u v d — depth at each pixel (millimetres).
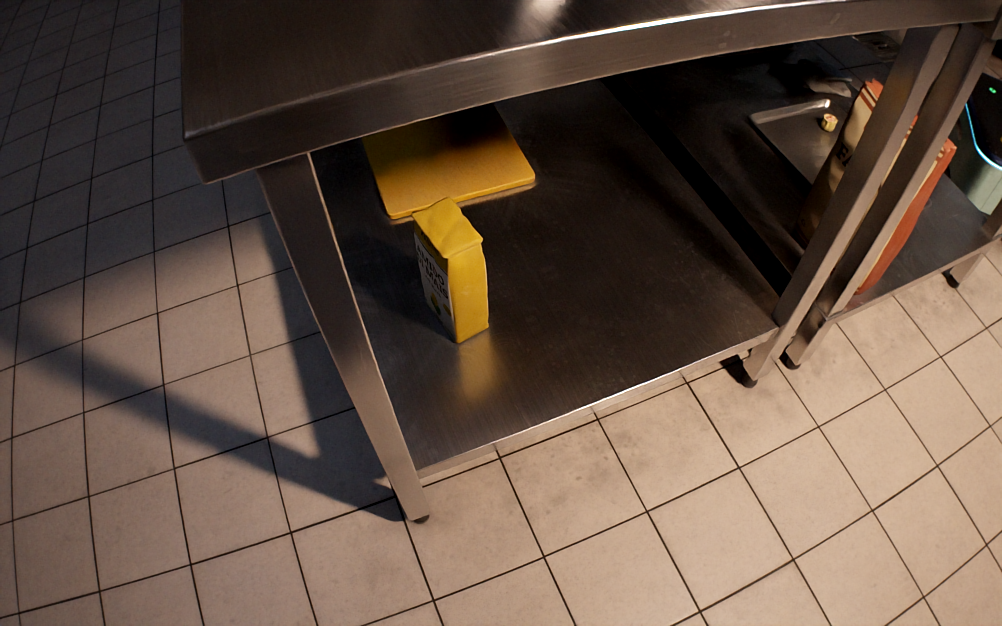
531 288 1101
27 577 961
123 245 1449
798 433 1178
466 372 1003
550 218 1197
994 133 1369
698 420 1197
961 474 1112
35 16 2290
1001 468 1114
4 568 965
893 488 1103
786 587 1004
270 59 375
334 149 1313
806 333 1166
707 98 1469
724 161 1334
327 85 356
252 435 1166
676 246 1161
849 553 1034
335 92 354
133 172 1609
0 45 2159
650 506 1098
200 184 1572
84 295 1357
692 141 1370
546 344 1035
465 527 1074
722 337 1045
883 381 1244
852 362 1272
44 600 940
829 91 1492
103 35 2103
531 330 1050
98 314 1325
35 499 1056
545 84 411
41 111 1820
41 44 2116
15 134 1753
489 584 1017
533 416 960
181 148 1662
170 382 1230
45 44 2111
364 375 645
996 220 1201
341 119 369
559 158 1297
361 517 1080
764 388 1237
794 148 1369
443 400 974
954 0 495
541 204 1219
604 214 1205
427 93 380
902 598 976
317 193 443
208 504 1080
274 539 1050
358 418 1193
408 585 1013
